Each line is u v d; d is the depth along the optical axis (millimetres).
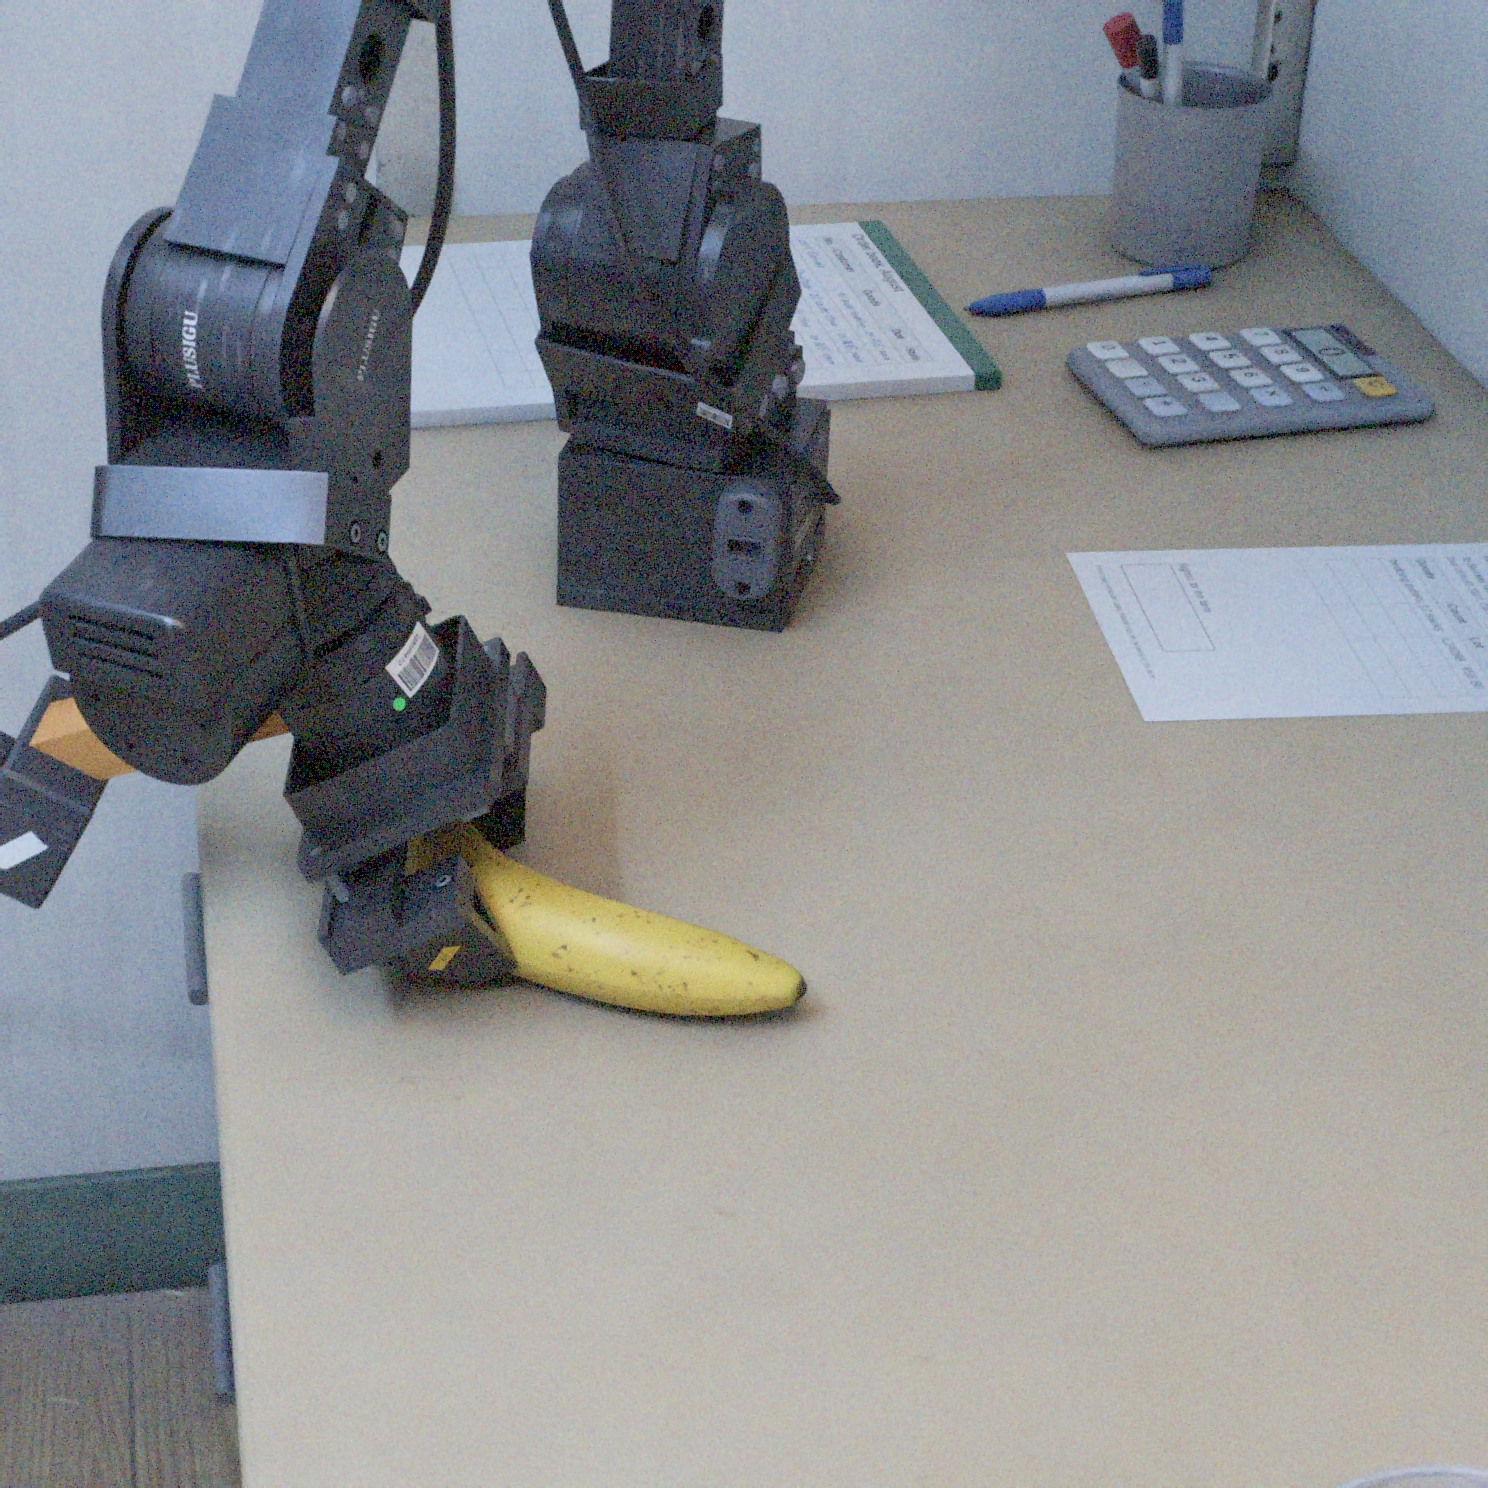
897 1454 832
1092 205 1702
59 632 906
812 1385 855
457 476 1366
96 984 1893
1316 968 1046
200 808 1117
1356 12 1642
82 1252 1977
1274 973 1042
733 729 1176
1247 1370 866
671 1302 884
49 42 1601
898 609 1268
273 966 1026
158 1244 1985
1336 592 1294
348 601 964
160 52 1614
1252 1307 890
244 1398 845
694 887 1077
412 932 965
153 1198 1966
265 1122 951
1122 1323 882
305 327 896
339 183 894
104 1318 1980
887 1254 906
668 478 1224
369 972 1024
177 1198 1970
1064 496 1369
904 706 1196
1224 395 1431
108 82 1617
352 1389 847
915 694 1205
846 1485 821
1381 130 1619
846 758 1159
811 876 1086
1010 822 1123
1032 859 1101
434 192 1673
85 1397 1915
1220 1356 871
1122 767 1161
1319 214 1712
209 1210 1980
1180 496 1374
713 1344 868
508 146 1676
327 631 963
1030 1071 988
